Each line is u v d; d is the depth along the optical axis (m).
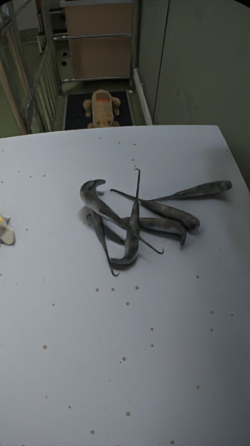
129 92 1.967
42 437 0.247
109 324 0.321
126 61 1.802
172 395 0.277
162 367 0.294
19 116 0.885
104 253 0.370
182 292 0.343
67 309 0.329
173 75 0.964
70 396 0.274
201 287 0.346
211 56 0.603
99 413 0.265
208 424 0.257
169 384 0.283
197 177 0.446
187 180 0.442
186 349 0.305
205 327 0.319
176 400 0.273
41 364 0.292
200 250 0.375
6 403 0.265
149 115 1.424
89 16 1.430
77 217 0.400
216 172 0.454
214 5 0.508
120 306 0.333
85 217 0.400
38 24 2.206
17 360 0.293
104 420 0.261
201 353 0.302
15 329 0.313
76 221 0.396
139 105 1.863
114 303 0.335
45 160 0.462
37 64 2.283
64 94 1.944
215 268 0.361
